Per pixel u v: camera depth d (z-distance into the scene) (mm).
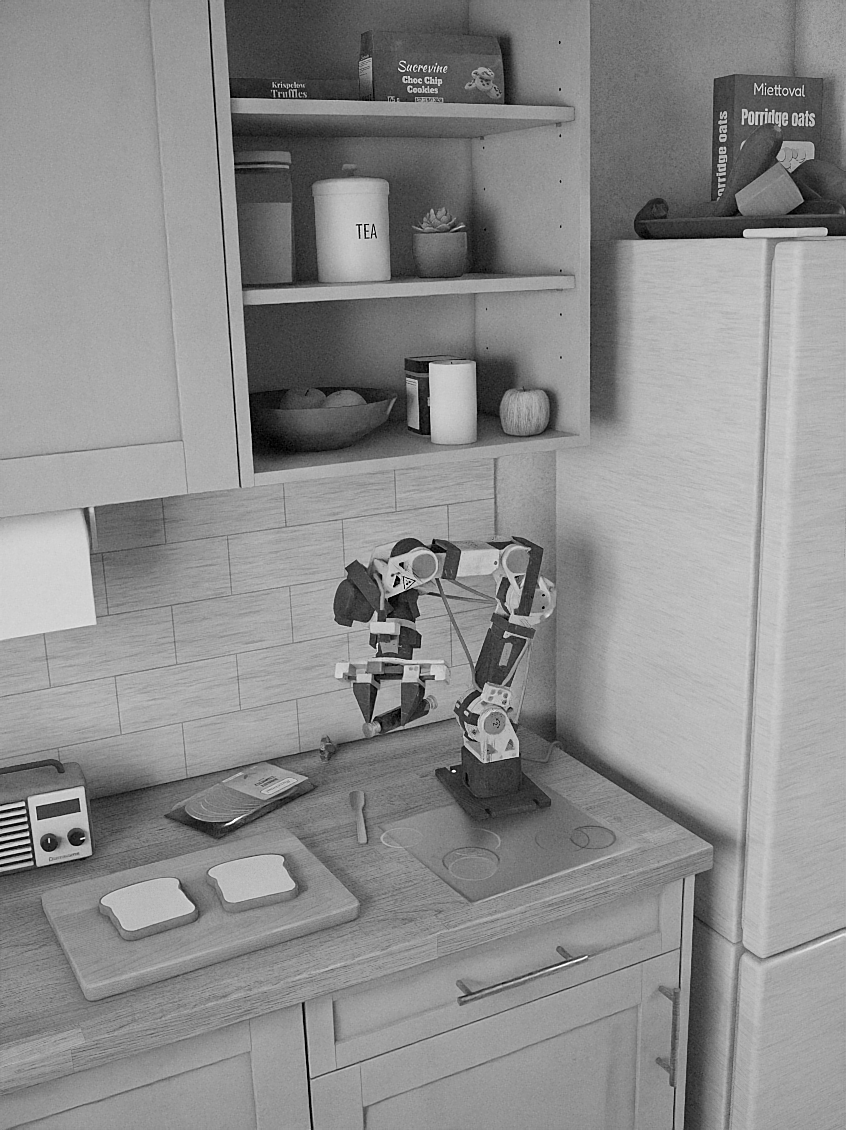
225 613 1940
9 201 1364
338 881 1600
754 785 1763
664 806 1974
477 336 2020
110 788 1914
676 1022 1750
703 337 1720
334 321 1904
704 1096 1988
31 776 1695
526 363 1896
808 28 2188
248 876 1593
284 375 1886
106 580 1837
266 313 1850
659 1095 1834
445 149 1926
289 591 1984
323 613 2022
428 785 1926
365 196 1666
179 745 1954
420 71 1701
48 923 1555
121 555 1839
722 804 1837
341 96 1598
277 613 1983
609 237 2129
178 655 1918
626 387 1901
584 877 1634
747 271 1619
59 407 1442
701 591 1809
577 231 1720
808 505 1636
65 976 1438
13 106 1343
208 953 1448
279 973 1436
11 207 1367
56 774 1700
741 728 1771
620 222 2132
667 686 1920
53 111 1364
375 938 1504
